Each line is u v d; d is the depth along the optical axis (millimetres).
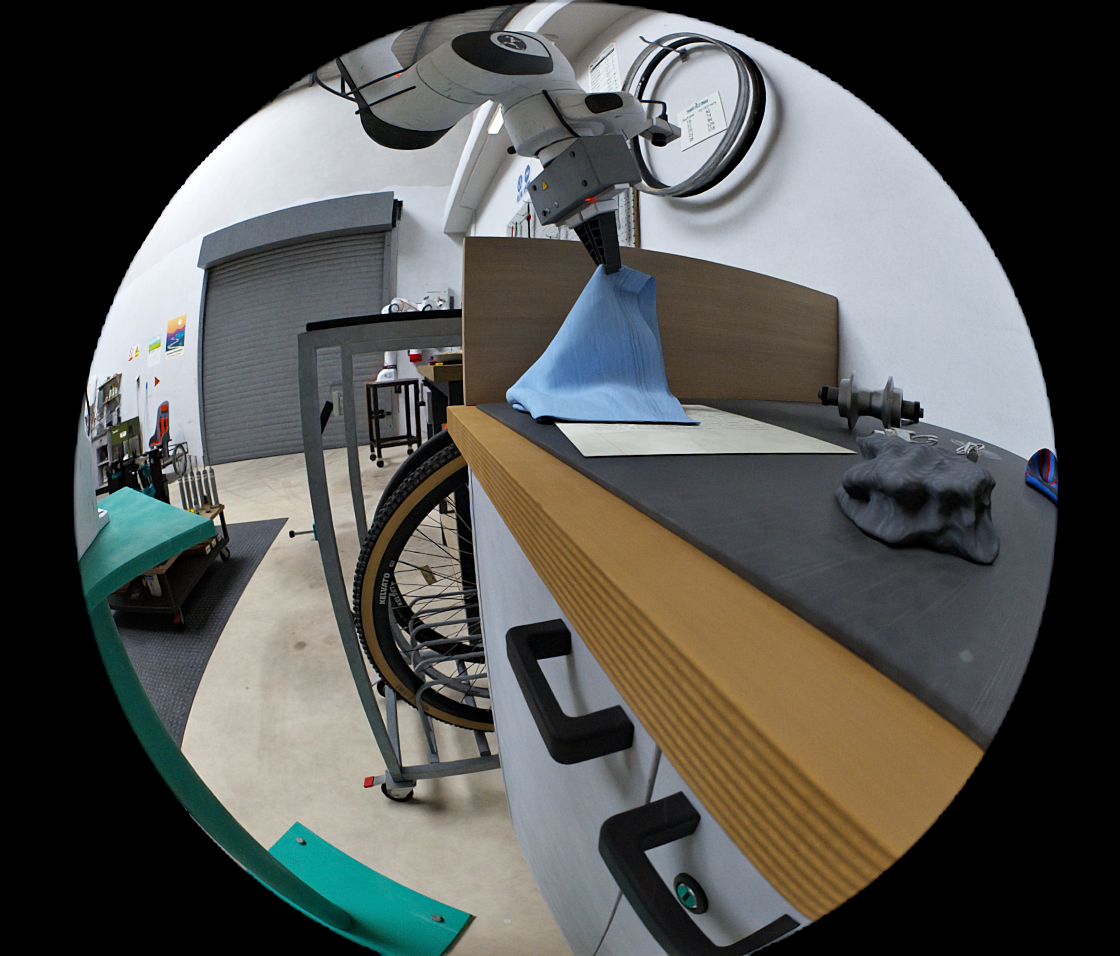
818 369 647
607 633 109
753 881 75
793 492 154
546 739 149
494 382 491
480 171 2962
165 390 3859
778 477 175
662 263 513
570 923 345
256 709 977
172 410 3988
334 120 3534
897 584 83
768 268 773
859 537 111
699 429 289
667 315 536
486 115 1995
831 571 93
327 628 1457
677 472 182
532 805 410
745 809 56
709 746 68
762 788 53
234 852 218
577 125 295
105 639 161
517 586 316
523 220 2129
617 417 321
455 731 1044
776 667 68
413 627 1035
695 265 528
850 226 543
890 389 295
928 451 106
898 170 364
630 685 98
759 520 127
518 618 327
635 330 394
